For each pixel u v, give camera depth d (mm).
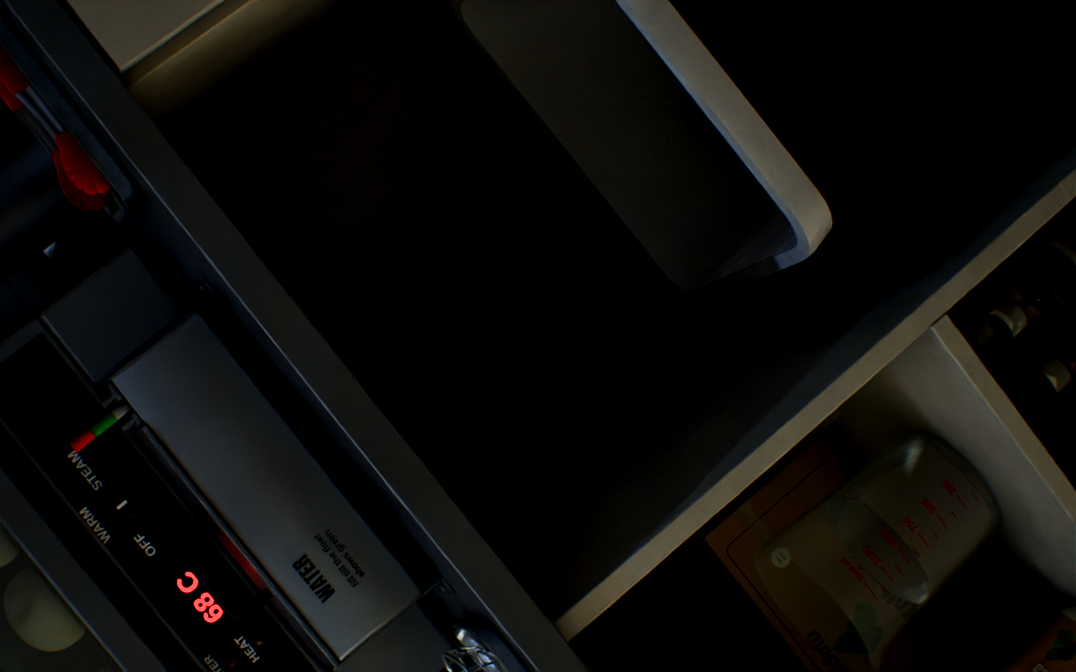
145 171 1326
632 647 1917
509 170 1926
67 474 1421
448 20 1923
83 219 1541
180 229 1339
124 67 1331
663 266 1785
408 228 1893
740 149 1492
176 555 1438
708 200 1799
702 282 1753
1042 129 1787
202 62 1494
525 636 1369
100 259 1728
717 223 1799
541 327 1921
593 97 1784
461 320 1899
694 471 1522
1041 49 1769
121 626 1404
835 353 1552
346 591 1382
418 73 1910
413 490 1357
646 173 1789
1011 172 1709
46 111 1354
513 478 1899
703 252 1792
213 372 1371
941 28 1569
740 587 1760
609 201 1780
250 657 1445
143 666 1405
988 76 1868
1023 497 1565
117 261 1446
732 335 1941
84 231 1696
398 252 1888
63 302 1433
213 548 1445
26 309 1797
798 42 1528
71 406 1426
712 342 1968
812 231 1503
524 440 1906
